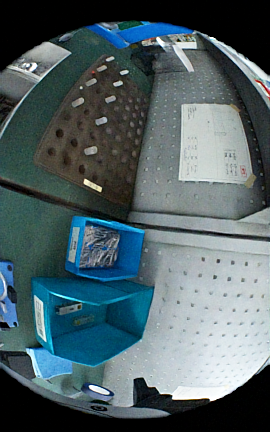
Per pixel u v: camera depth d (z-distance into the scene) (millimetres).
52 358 247
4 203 203
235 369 216
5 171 196
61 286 259
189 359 320
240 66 151
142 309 387
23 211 237
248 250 315
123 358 416
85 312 366
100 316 415
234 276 331
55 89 230
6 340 160
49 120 247
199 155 427
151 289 375
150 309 418
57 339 268
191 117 456
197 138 437
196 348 323
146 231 456
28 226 248
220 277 349
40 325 224
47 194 281
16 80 102
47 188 275
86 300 228
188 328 355
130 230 410
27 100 186
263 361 154
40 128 235
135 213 482
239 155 366
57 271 305
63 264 318
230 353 261
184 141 457
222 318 317
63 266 318
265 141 241
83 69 266
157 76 575
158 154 494
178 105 489
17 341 187
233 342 273
